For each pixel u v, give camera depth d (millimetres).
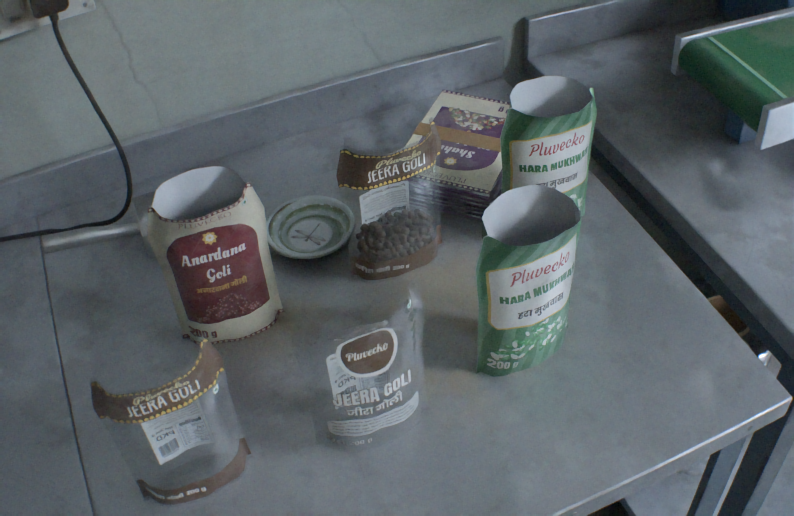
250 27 997
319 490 737
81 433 775
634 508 1359
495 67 1171
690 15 1265
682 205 967
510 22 1156
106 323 876
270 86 1059
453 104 1069
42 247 961
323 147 1082
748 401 796
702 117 1088
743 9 1187
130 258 945
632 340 855
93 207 1009
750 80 964
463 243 957
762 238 927
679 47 1030
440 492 736
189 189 784
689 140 1053
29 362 836
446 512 721
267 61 1035
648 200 1013
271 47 1026
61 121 957
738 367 826
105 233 917
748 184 993
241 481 743
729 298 946
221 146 1061
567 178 900
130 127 1006
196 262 779
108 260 943
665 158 1028
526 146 863
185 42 971
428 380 824
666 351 843
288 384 821
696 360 834
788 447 956
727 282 912
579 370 829
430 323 875
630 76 1155
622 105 1106
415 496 733
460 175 971
